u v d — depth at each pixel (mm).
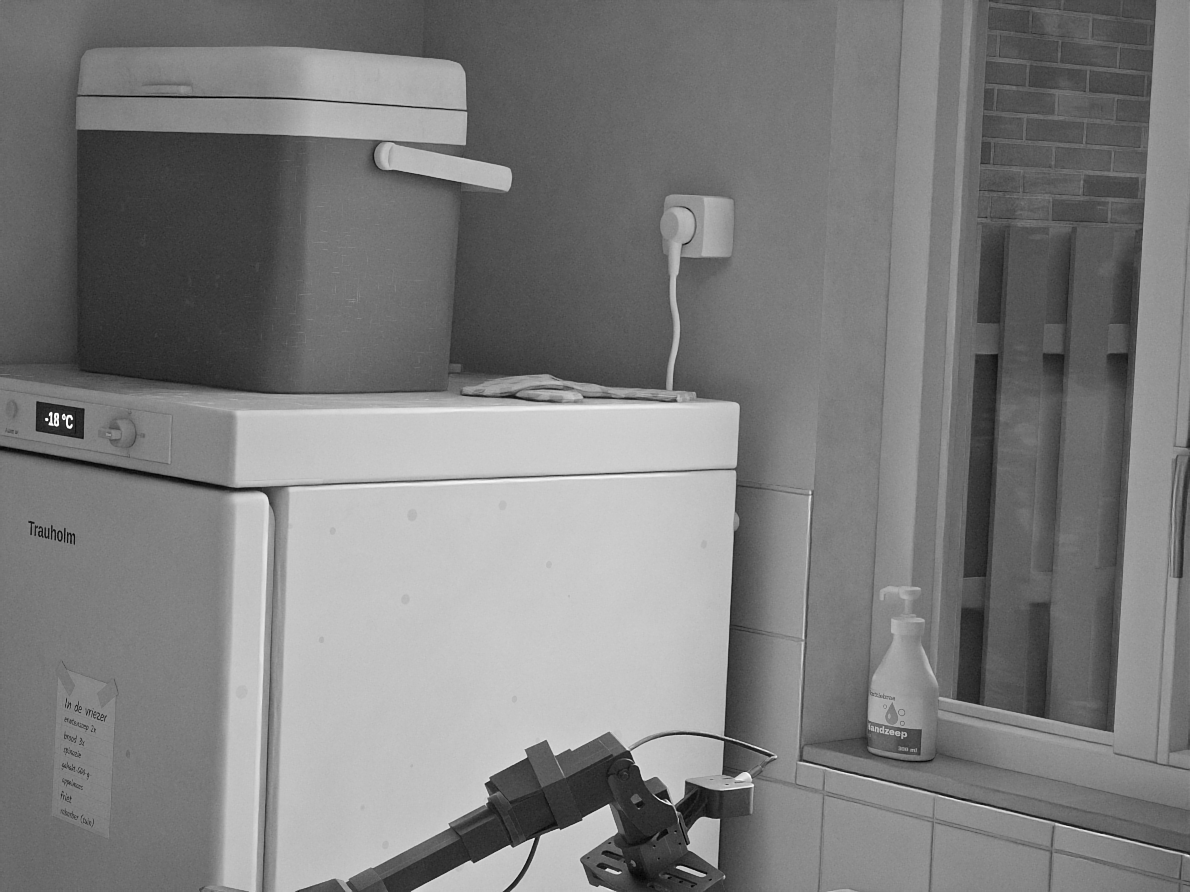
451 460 2874
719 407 3101
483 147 3498
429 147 3036
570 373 3389
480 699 2925
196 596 2748
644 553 3050
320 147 2936
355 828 2838
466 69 3518
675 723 3100
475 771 2929
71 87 3271
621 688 3046
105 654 2868
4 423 3005
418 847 2423
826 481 3114
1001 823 2912
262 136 2928
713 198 3163
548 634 2975
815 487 3104
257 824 2766
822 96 3081
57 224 3275
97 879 2888
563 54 3387
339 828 2825
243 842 2754
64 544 2920
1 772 3021
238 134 2954
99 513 2871
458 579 2893
